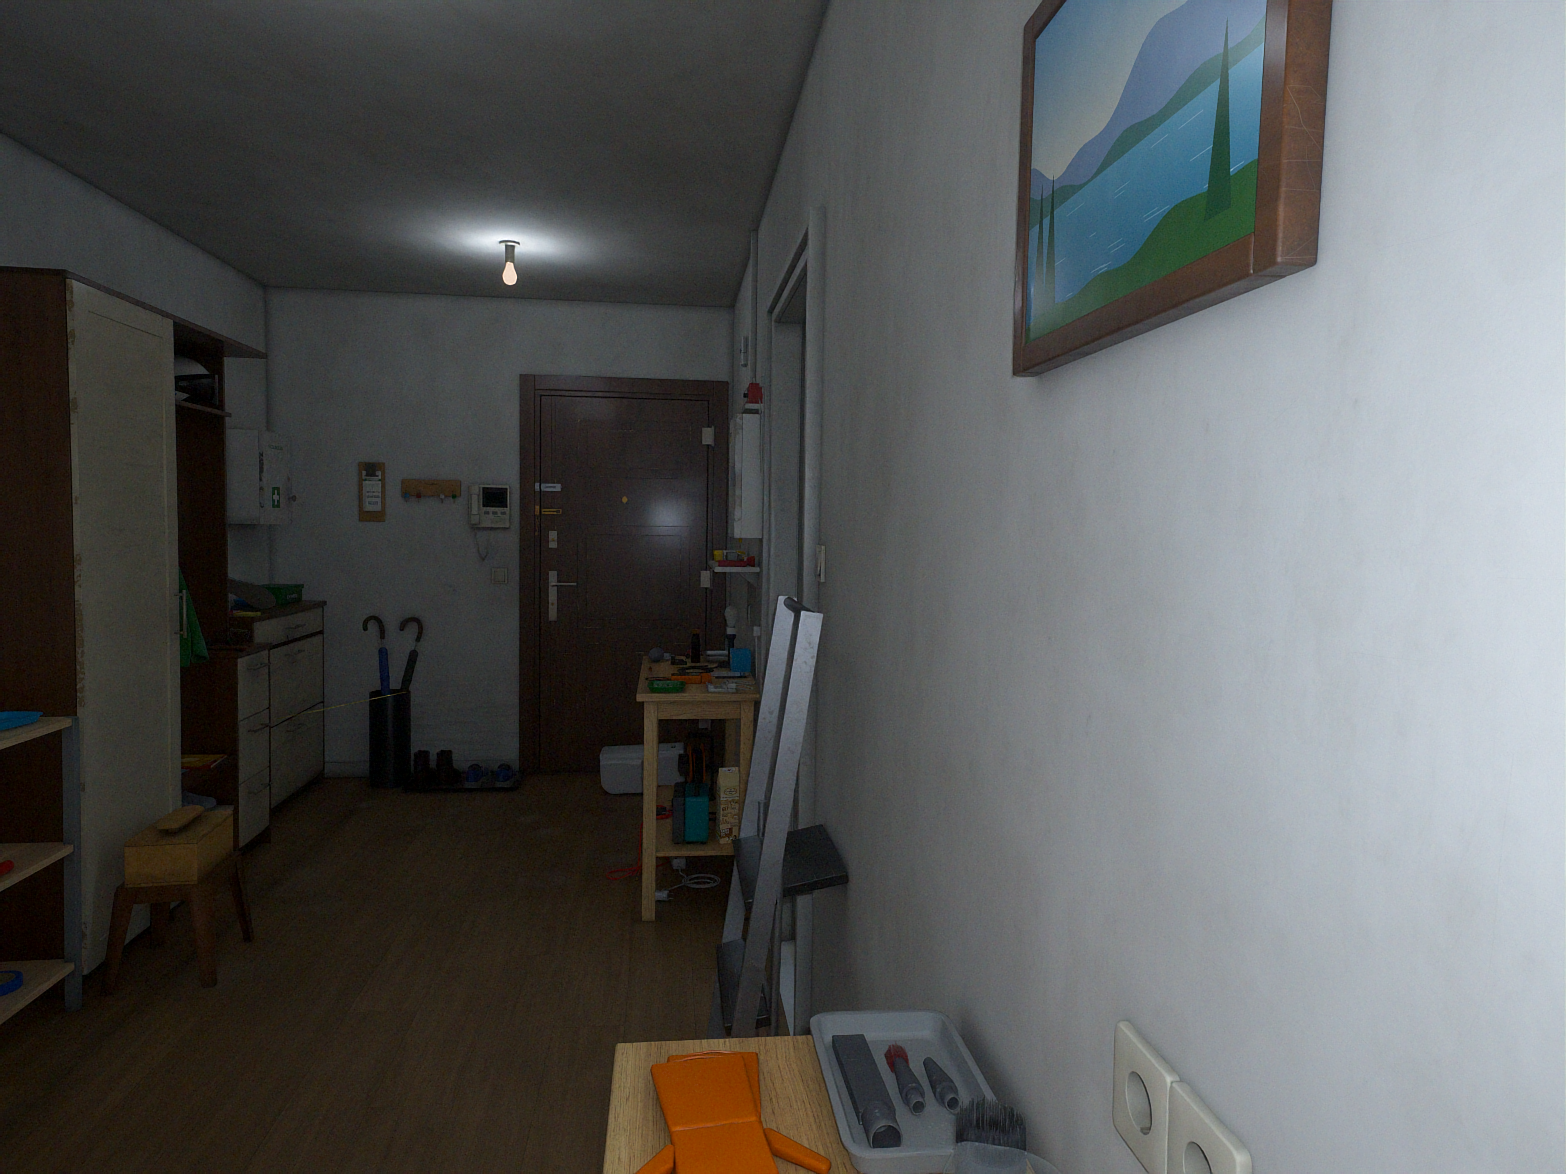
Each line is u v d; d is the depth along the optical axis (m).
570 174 3.445
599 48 2.530
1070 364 0.886
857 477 1.872
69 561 2.885
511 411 5.417
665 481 5.530
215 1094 2.470
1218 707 0.645
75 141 3.271
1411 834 0.481
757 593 3.915
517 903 3.684
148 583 3.275
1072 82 0.839
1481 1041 0.441
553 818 4.729
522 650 5.485
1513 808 0.425
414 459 5.377
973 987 1.146
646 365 5.481
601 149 3.208
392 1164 2.209
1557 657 0.405
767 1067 1.106
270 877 3.924
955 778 1.222
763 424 3.530
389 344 5.330
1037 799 0.954
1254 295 0.611
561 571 5.497
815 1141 0.977
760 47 2.507
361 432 5.340
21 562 2.872
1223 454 0.642
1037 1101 0.951
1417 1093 0.478
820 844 2.093
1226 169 0.607
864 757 1.780
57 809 2.920
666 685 3.544
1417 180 0.482
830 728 2.150
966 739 1.179
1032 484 0.974
